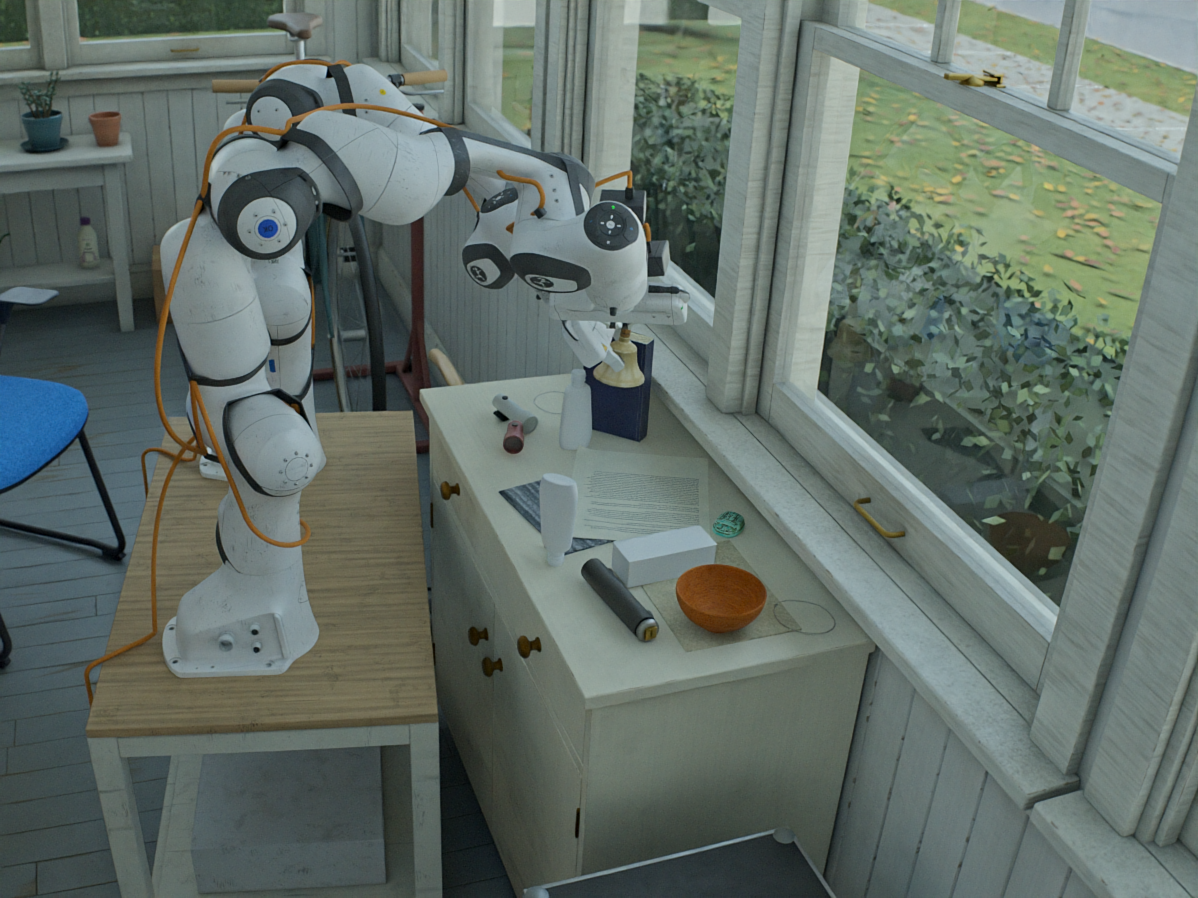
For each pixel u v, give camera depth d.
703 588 1.723
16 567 2.981
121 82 4.133
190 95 4.250
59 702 2.566
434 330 4.044
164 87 4.191
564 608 1.714
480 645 2.124
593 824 1.680
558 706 1.722
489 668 1.981
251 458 1.578
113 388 3.850
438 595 2.411
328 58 4.296
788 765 1.762
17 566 2.985
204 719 1.661
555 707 1.737
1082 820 1.263
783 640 1.676
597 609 1.717
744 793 1.757
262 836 1.954
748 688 1.661
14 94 4.025
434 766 1.746
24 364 3.968
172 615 1.858
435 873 1.845
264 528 1.683
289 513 1.697
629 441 2.145
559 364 2.867
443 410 2.209
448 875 2.234
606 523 1.907
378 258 4.733
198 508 2.125
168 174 4.347
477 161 1.627
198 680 1.731
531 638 1.811
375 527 2.105
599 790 1.654
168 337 4.203
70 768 2.398
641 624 1.640
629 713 1.607
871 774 1.751
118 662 1.752
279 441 1.575
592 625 1.684
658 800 1.702
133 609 1.864
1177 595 1.137
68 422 2.752
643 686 1.579
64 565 3.003
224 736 1.668
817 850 1.877
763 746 1.725
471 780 2.339
